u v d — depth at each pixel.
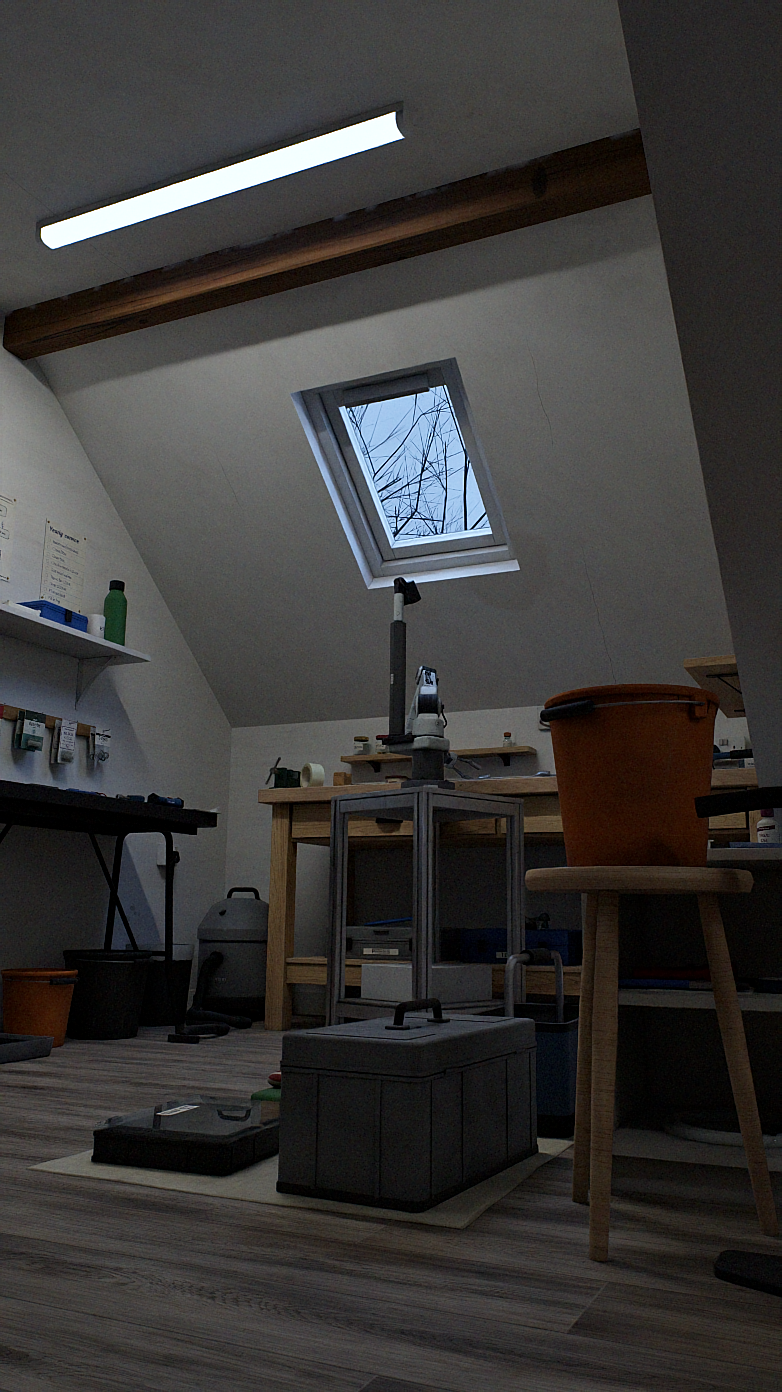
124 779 4.061
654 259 3.002
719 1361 0.983
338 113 2.746
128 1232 1.356
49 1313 1.079
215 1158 1.657
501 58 2.563
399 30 2.486
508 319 3.228
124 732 4.082
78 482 3.953
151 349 3.640
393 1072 1.506
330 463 3.815
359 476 3.857
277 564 4.084
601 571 3.700
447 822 3.628
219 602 4.293
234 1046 3.277
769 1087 1.835
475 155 2.891
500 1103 1.722
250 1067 2.831
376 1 2.408
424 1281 1.188
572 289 3.118
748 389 1.587
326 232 3.153
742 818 3.229
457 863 4.183
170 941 3.635
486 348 3.305
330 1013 3.208
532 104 2.707
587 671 3.993
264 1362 0.968
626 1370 0.961
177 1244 1.309
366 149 2.788
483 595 3.905
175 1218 1.421
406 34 2.497
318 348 3.464
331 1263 1.245
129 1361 0.966
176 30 2.494
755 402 1.596
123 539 4.166
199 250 3.321
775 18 1.294
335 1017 3.188
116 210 3.063
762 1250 1.316
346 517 3.918
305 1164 1.545
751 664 1.894
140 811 3.409
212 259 3.323
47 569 3.766
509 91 2.665
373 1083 1.520
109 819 3.359
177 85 2.660
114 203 3.070
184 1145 1.677
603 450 3.411
